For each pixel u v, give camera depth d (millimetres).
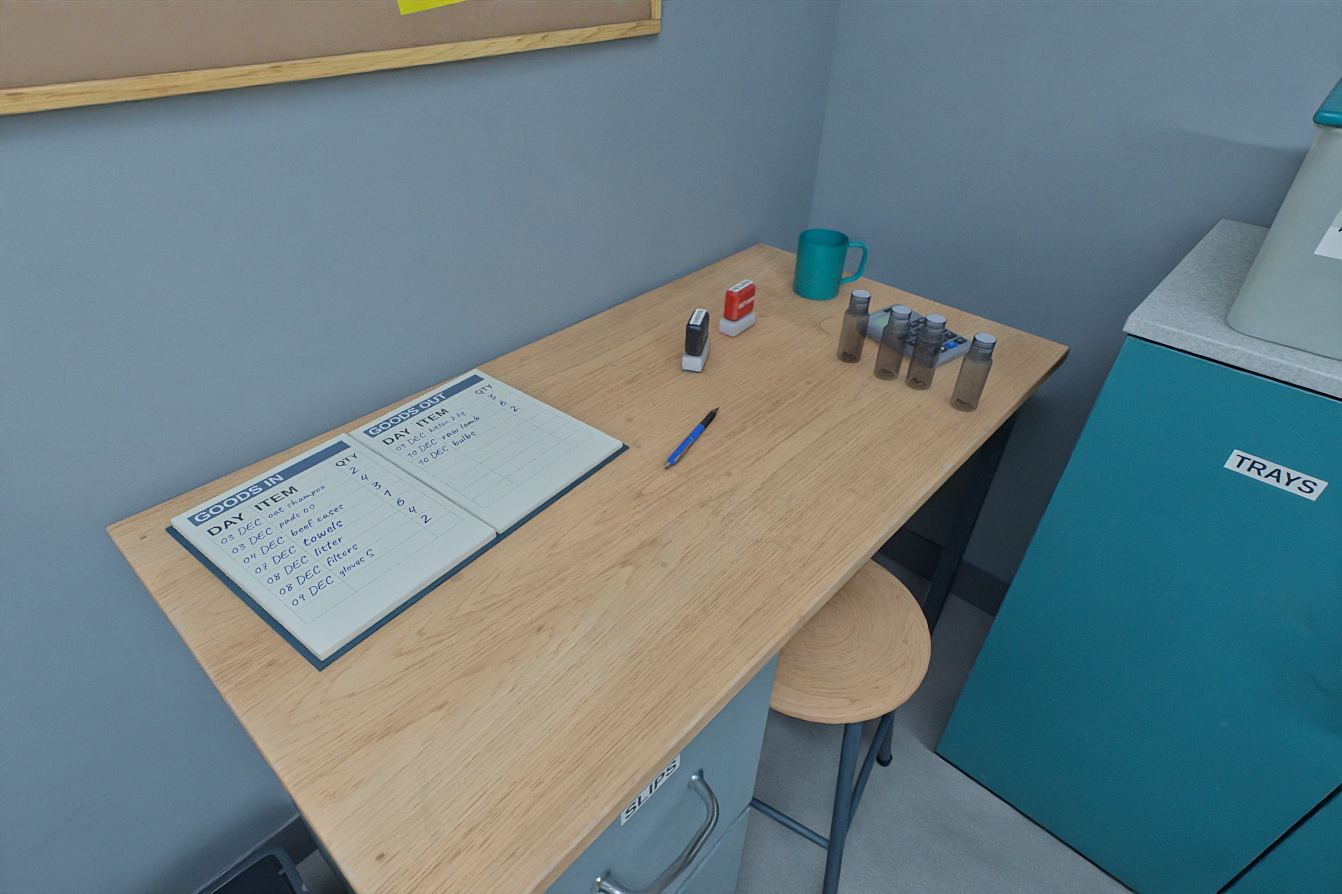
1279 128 978
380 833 507
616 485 808
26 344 642
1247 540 820
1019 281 1285
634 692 600
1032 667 1097
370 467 800
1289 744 890
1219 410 782
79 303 657
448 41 786
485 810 521
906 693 937
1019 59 1141
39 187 605
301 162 741
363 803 523
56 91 574
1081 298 1229
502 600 674
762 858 1217
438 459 819
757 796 1299
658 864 710
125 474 746
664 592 686
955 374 1018
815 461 852
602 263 1121
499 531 736
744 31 1134
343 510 744
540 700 592
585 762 551
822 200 1478
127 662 835
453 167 867
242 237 731
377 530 722
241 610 657
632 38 981
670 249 1227
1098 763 1093
